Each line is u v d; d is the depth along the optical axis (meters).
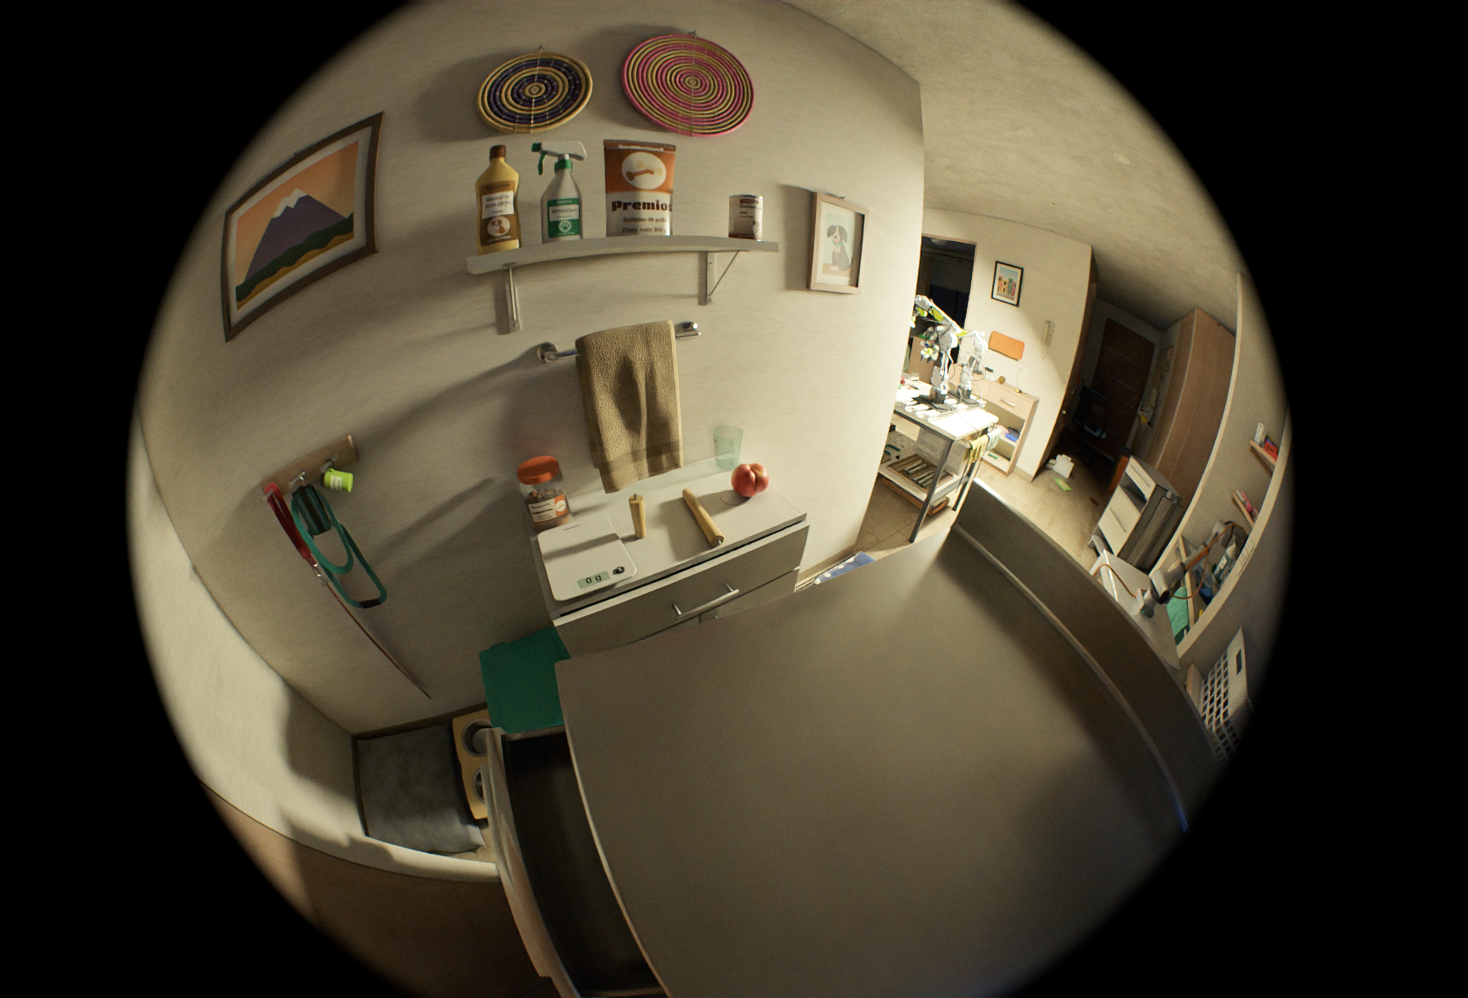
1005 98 0.370
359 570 0.643
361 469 0.560
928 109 0.737
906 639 0.356
